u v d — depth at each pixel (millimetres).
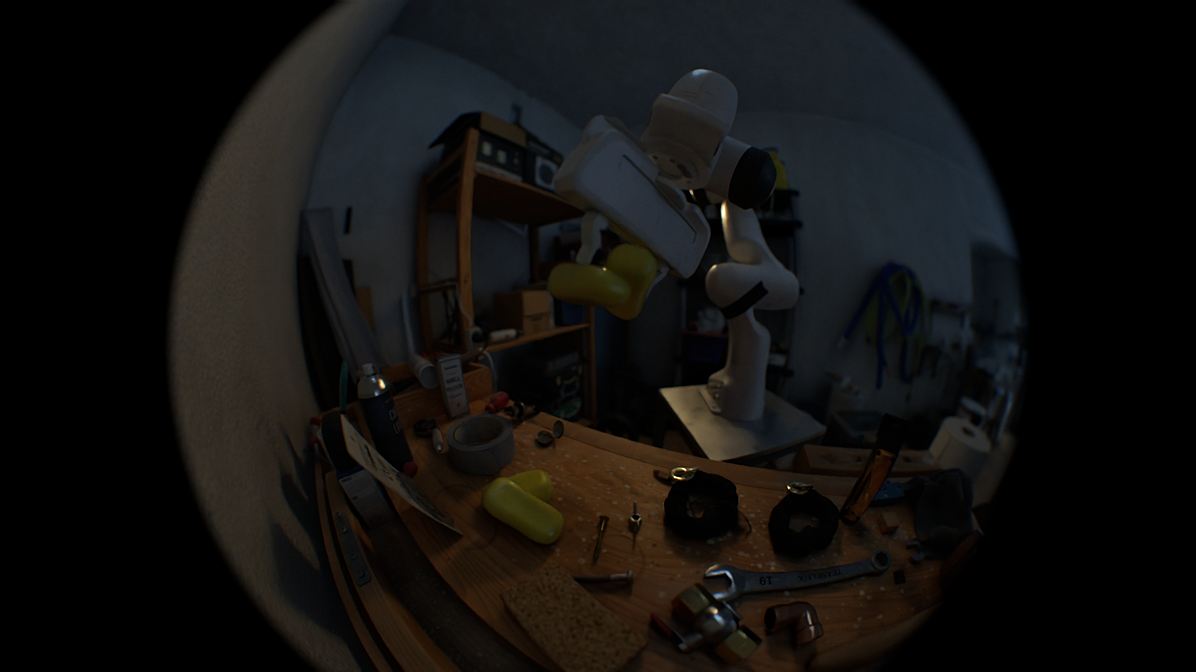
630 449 373
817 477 232
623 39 716
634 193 187
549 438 403
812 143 1048
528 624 95
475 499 252
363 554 110
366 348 625
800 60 431
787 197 1154
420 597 121
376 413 241
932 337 728
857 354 1273
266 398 122
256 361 108
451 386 434
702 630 84
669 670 62
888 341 1067
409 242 923
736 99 163
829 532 126
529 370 1413
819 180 1144
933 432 611
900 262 869
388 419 257
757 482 261
